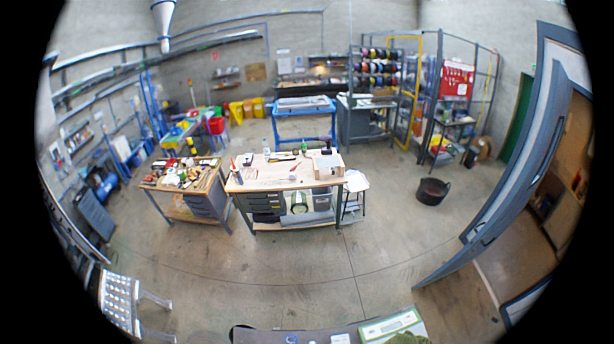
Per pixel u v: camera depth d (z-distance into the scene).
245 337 0.348
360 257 1.484
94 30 1.012
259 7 3.999
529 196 0.493
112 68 1.899
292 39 4.563
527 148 0.656
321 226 1.774
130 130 2.843
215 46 4.297
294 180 1.478
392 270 1.275
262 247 1.622
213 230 1.744
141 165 2.781
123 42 2.171
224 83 4.712
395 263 1.342
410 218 1.841
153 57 3.465
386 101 3.203
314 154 1.823
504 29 1.609
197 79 4.631
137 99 3.120
